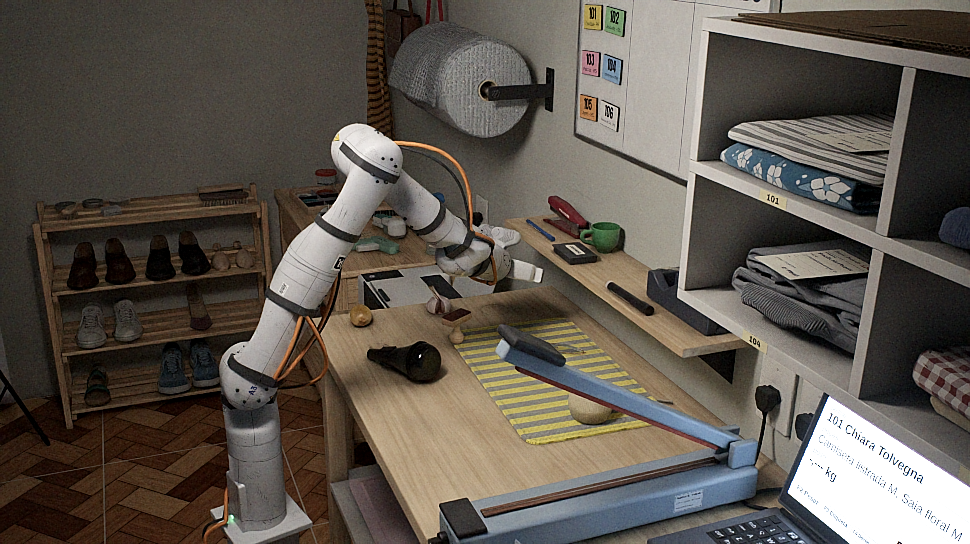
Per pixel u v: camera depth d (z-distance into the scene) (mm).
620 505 1342
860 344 904
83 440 3263
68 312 3491
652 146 1778
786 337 1053
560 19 2101
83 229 3411
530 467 1531
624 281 1783
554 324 2070
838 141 981
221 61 3391
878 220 863
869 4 1248
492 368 1861
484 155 2645
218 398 3561
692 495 1388
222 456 3174
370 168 1441
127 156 3382
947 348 886
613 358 1920
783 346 1030
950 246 833
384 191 1482
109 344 3308
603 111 1932
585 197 2092
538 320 2090
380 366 1875
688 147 1666
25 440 3259
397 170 1478
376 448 1591
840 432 1314
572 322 2081
